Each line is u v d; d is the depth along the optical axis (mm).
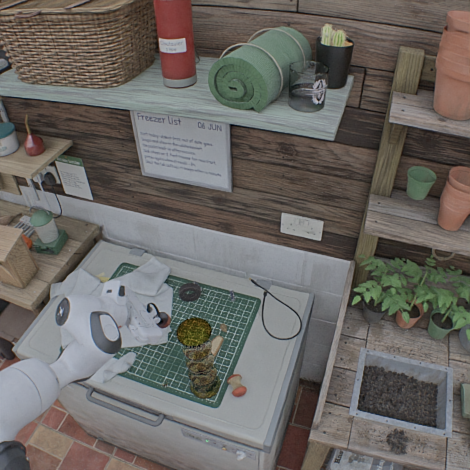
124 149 1430
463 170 1005
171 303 1462
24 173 1292
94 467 1747
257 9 986
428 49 919
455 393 1158
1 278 1436
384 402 1183
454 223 1027
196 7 1017
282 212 1405
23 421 629
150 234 1702
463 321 1145
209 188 1432
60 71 923
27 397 640
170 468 1730
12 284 1445
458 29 726
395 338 1310
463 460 1004
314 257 1501
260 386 1237
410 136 1083
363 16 916
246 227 1506
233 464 1360
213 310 1447
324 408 1131
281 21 982
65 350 924
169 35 840
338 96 912
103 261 1614
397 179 1185
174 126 1288
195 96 897
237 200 1430
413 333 1323
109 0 831
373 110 1069
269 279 1663
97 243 1688
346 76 929
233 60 778
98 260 1617
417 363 1236
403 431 1064
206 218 1537
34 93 941
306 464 1282
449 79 792
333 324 1737
